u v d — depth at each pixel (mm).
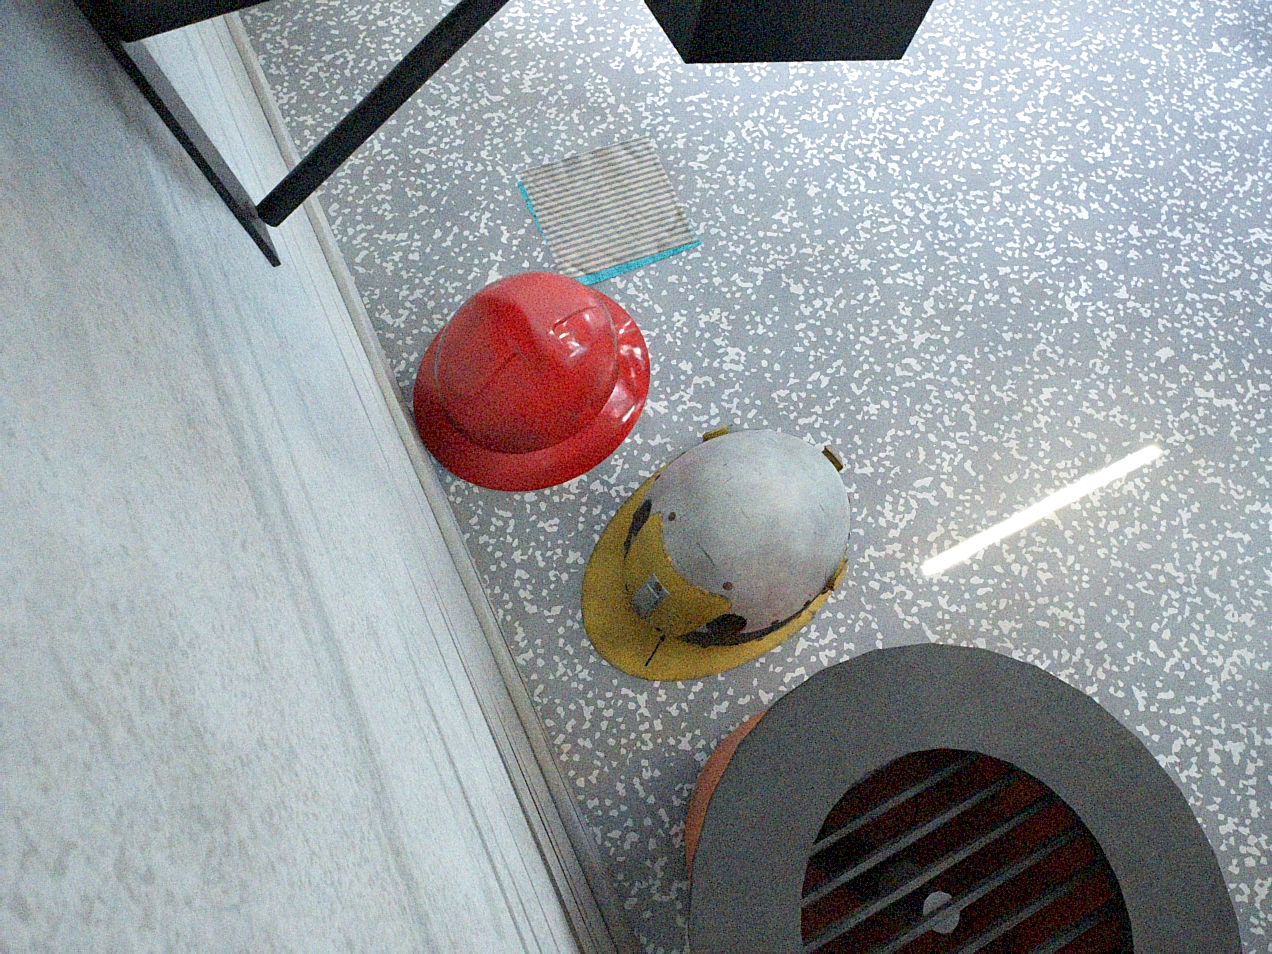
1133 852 454
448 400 825
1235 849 782
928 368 960
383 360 879
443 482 886
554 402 814
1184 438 939
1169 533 896
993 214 1044
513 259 993
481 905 315
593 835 766
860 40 289
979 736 474
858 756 467
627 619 829
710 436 842
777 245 1015
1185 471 924
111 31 344
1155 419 946
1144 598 869
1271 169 1089
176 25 359
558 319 800
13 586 128
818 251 1014
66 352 183
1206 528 900
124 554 167
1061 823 584
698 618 742
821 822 454
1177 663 845
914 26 290
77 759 125
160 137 370
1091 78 1136
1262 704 833
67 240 212
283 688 218
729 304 981
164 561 183
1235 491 917
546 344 791
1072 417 943
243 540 239
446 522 778
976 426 935
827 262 1008
